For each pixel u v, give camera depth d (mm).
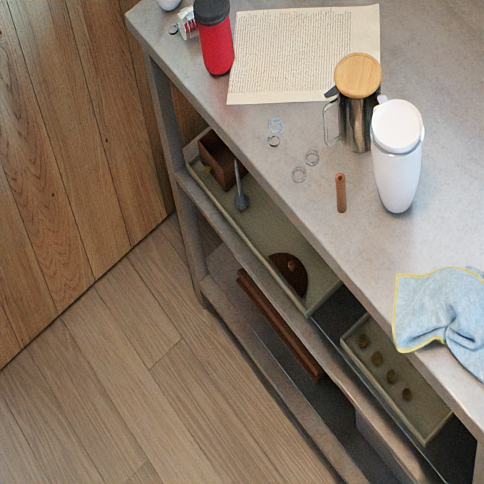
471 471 1754
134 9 1845
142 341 2463
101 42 2144
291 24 1791
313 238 1557
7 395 2404
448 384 1403
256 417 2340
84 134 2250
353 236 1542
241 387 2383
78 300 2538
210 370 2411
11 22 1920
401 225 1547
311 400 2239
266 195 2087
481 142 1625
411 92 1689
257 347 2316
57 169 2239
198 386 2390
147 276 2563
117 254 2562
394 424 1810
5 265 2260
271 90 1708
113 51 2186
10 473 2294
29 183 2191
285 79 1720
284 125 1666
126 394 2389
